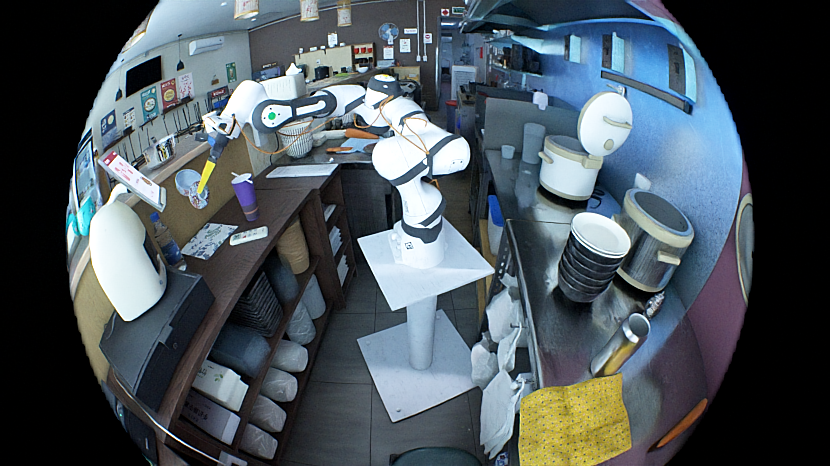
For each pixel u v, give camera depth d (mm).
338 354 1391
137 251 430
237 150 1151
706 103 343
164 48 2516
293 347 1164
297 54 5161
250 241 874
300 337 1278
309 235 1303
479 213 1748
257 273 935
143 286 451
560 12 1109
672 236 484
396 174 689
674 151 609
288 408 1027
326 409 1130
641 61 664
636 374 434
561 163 967
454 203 2602
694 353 405
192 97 3873
